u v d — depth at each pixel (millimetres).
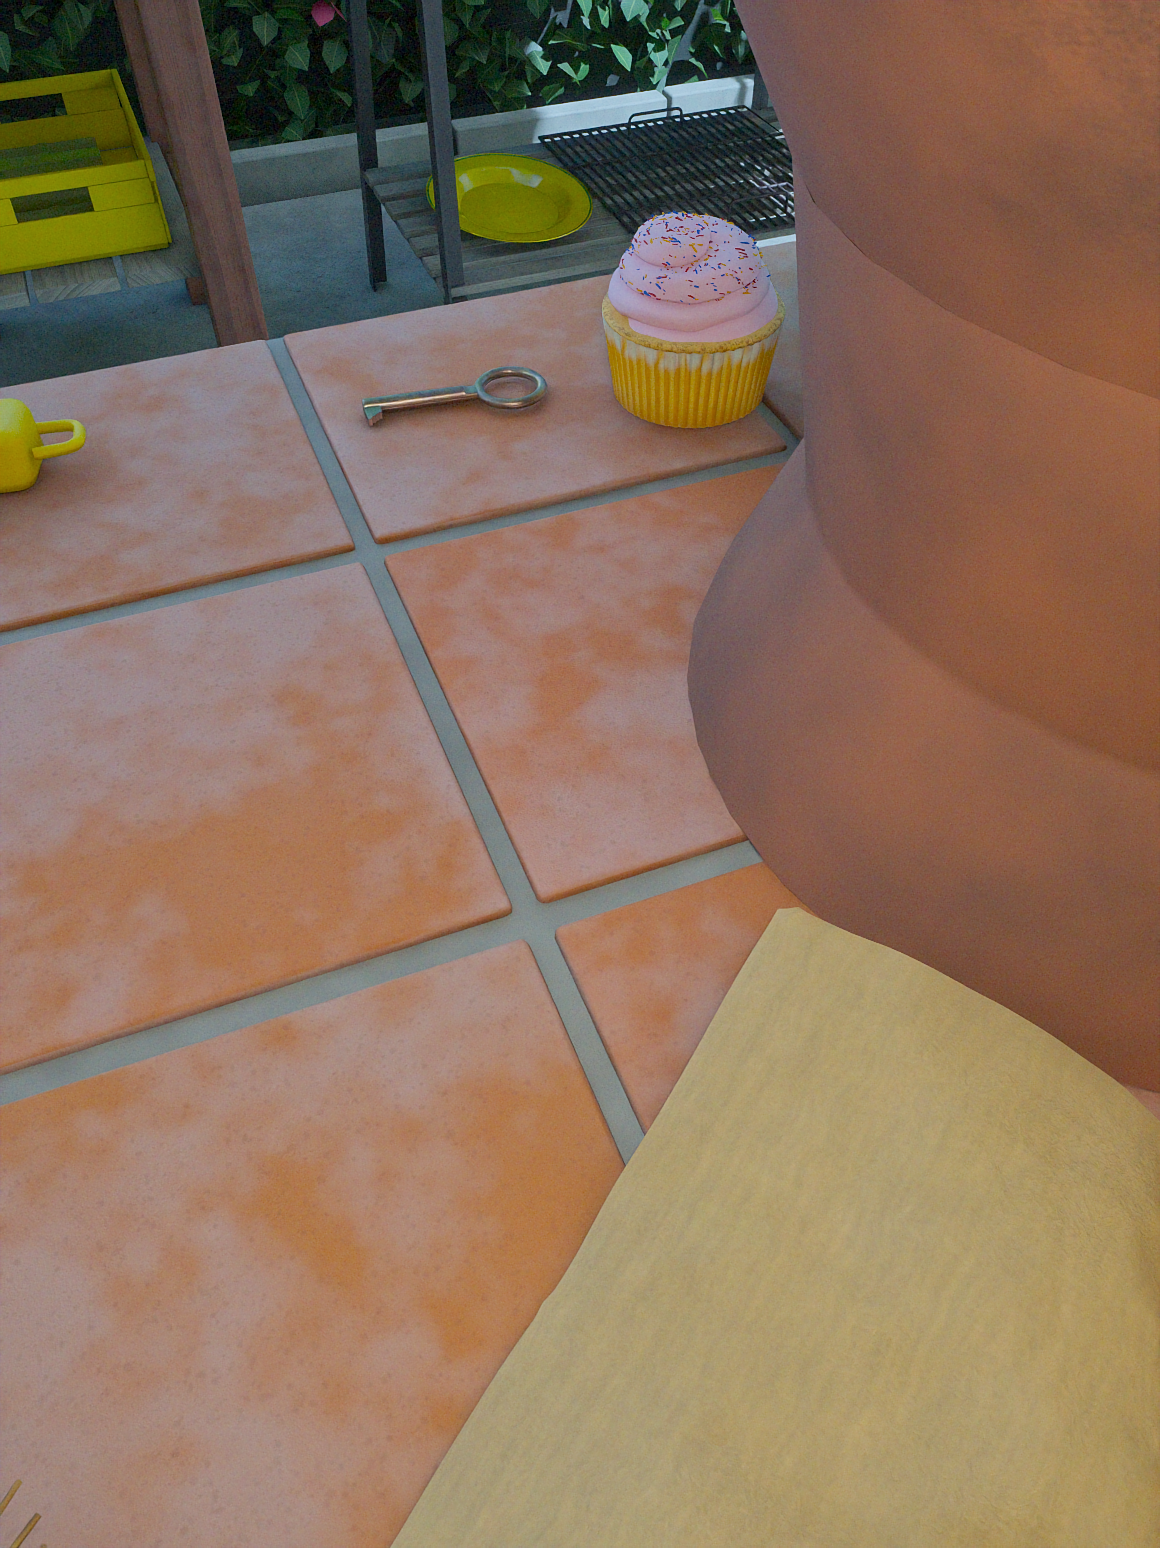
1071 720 225
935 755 247
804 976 239
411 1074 250
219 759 313
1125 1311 194
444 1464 200
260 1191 234
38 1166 238
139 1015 261
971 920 250
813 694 271
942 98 152
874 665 256
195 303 2205
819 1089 224
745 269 392
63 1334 216
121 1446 204
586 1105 245
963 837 247
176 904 281
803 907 279
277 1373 211
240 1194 233
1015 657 223
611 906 283
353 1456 202
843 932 246
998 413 192
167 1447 203
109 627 349
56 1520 196
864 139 175
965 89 148
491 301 484
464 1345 214
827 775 268
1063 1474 180
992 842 243
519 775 308
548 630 346
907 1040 224
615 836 294
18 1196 233
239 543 376
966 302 182
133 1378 211
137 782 308
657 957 270
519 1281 222
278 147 2512
